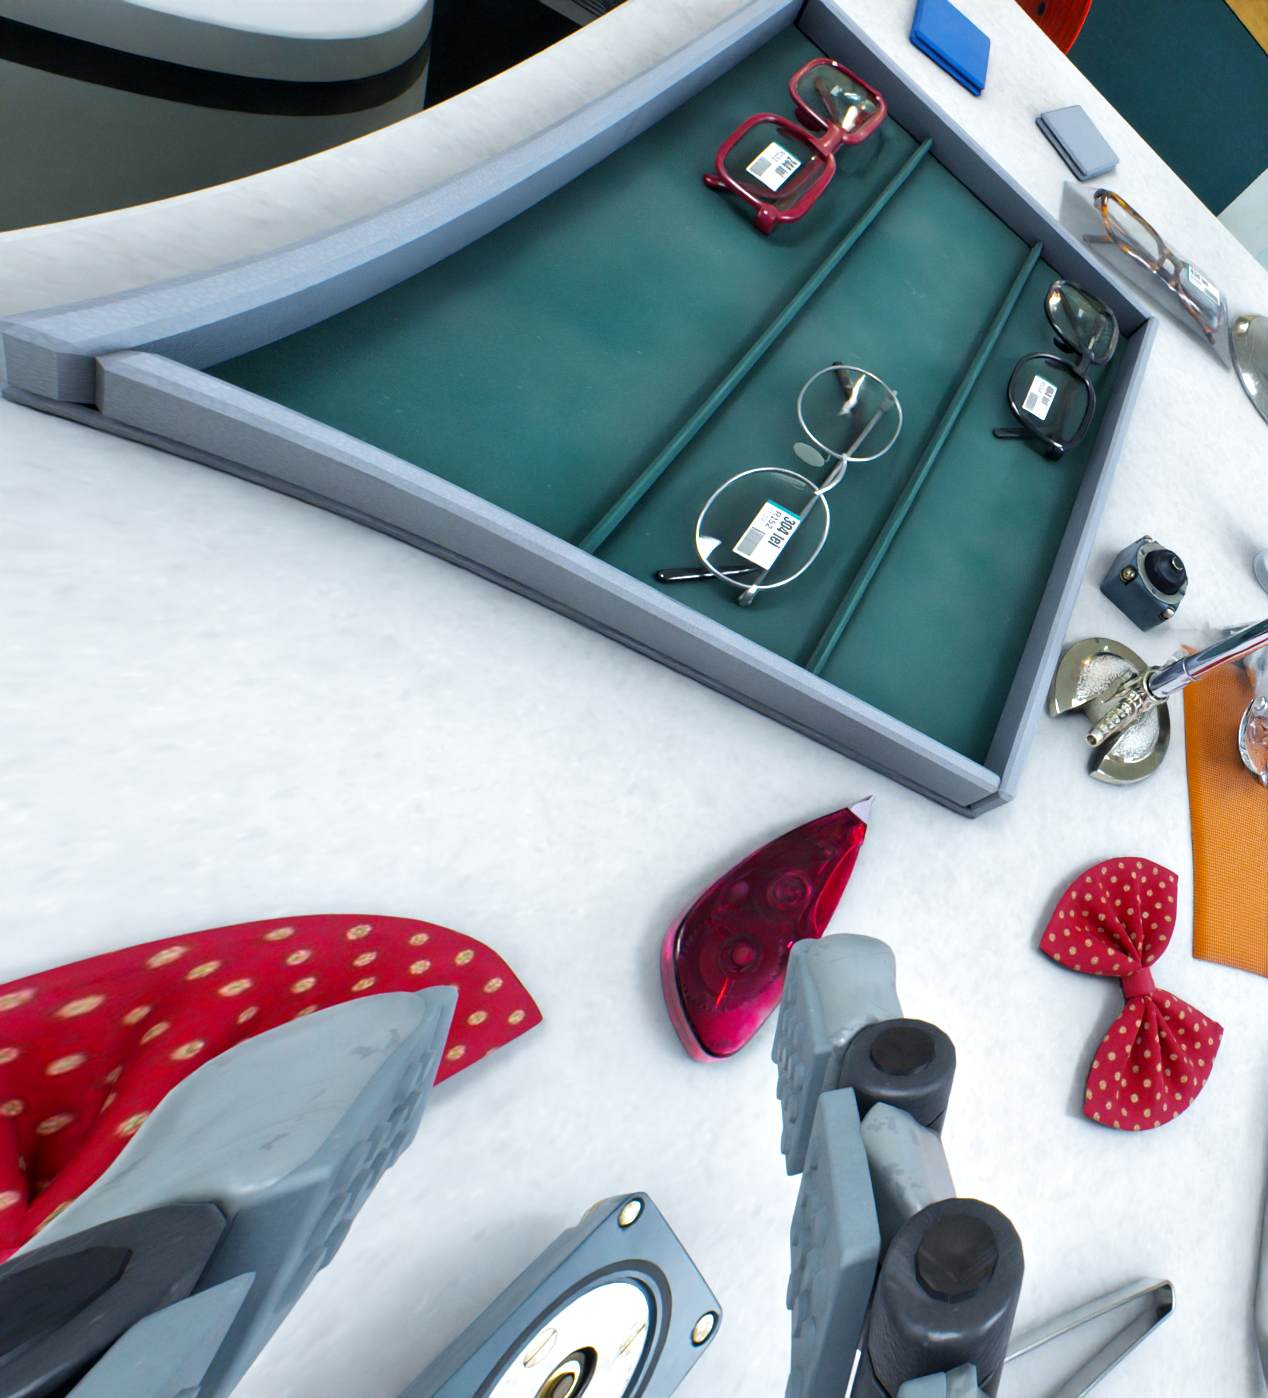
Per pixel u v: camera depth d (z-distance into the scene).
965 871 0.347
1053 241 0.540
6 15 0.468
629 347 0.335
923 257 0.473
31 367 0.237
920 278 0.464
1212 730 0.485
